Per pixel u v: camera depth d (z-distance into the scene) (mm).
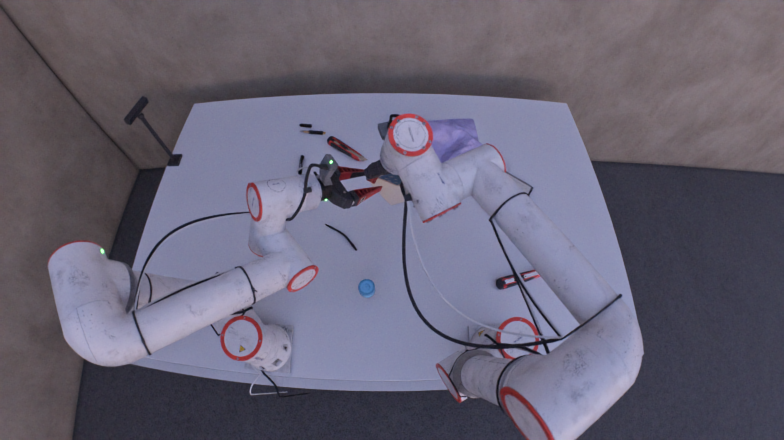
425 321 553
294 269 635
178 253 1090
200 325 506
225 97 1661
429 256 1102
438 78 1624
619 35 1306
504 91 1692
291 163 1283
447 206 560
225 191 1219
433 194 561
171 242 1110
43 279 1274
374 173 738
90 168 1659
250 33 1331
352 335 975
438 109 1432
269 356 823
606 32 1303
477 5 1251
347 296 1034
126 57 1326
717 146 1995
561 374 356
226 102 1466
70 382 1346
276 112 1423
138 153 2010
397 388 902
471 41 1419
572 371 354
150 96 1580
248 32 1325
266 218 628
